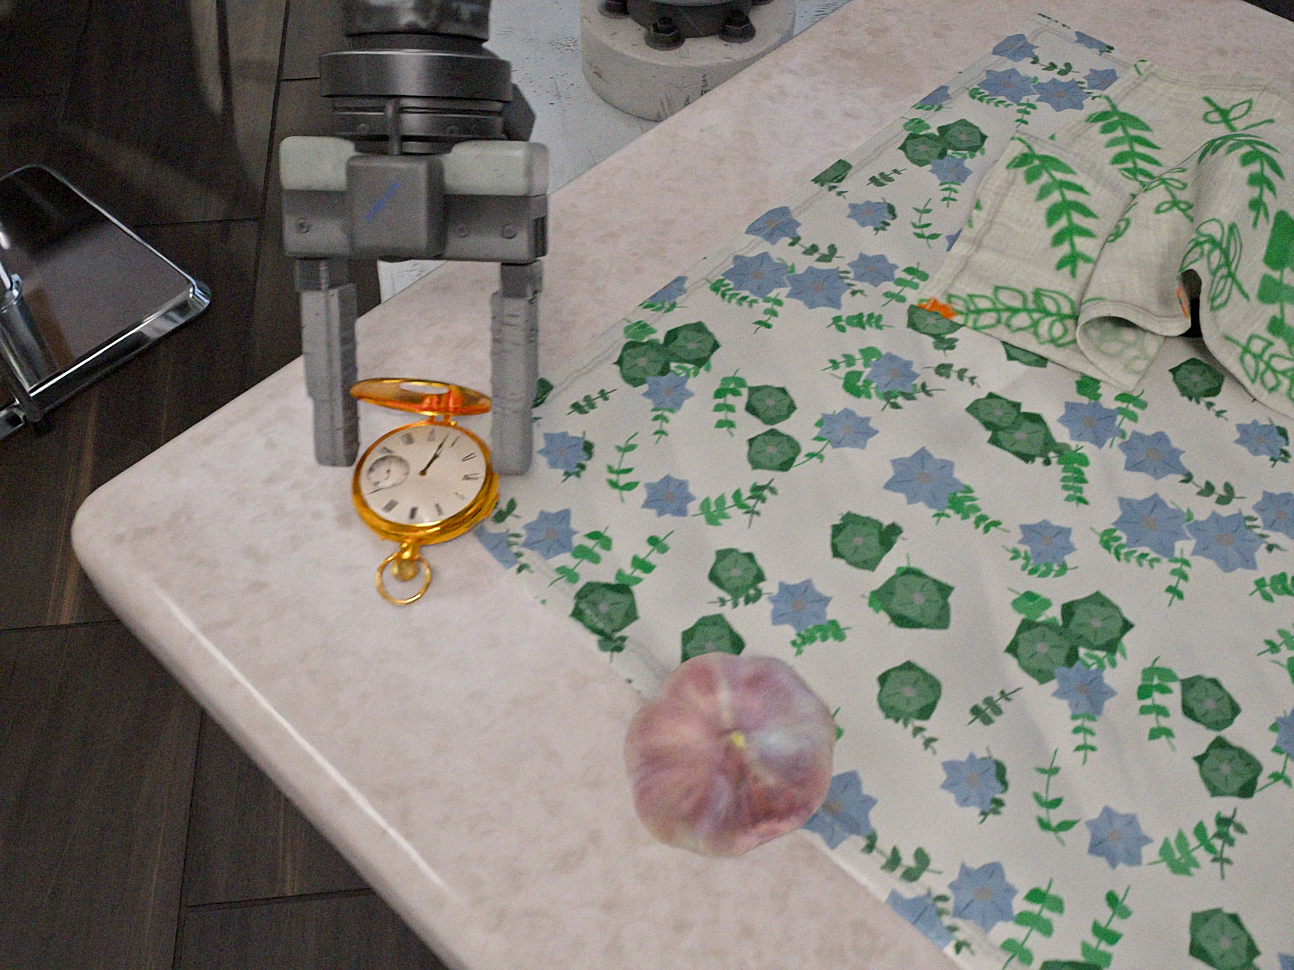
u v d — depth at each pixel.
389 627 0.400
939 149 0.548
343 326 0.408
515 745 0.376
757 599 0.407
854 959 0.338
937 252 0.508
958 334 0.480
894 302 0.490
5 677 1.250
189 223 1.664
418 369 0.467
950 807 0.364
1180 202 0.499
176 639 0.401
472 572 0.413
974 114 0.563
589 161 0.813
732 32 0.816
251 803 1.172
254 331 1.542
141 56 1.890
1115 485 0.436
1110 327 0.479
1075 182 0.516
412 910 0.357
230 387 1.487
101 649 1.270
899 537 0.422
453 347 0.474
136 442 1.435
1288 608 0.406
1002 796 0.366
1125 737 0.378
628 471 0.438
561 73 0.871
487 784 0.368
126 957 1.086
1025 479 0.438
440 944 0.356
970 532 0.424
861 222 0.518
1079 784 0.369
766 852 0.356
